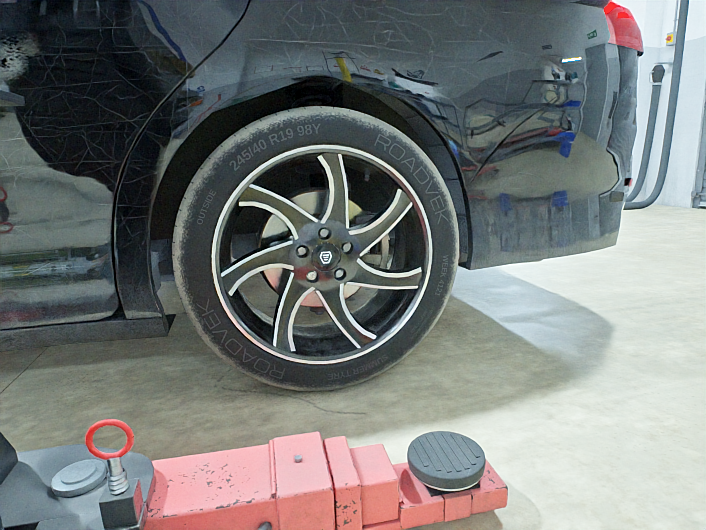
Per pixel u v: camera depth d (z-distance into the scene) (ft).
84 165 2.885
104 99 2.792
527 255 4.075
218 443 3.024
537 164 3.891
